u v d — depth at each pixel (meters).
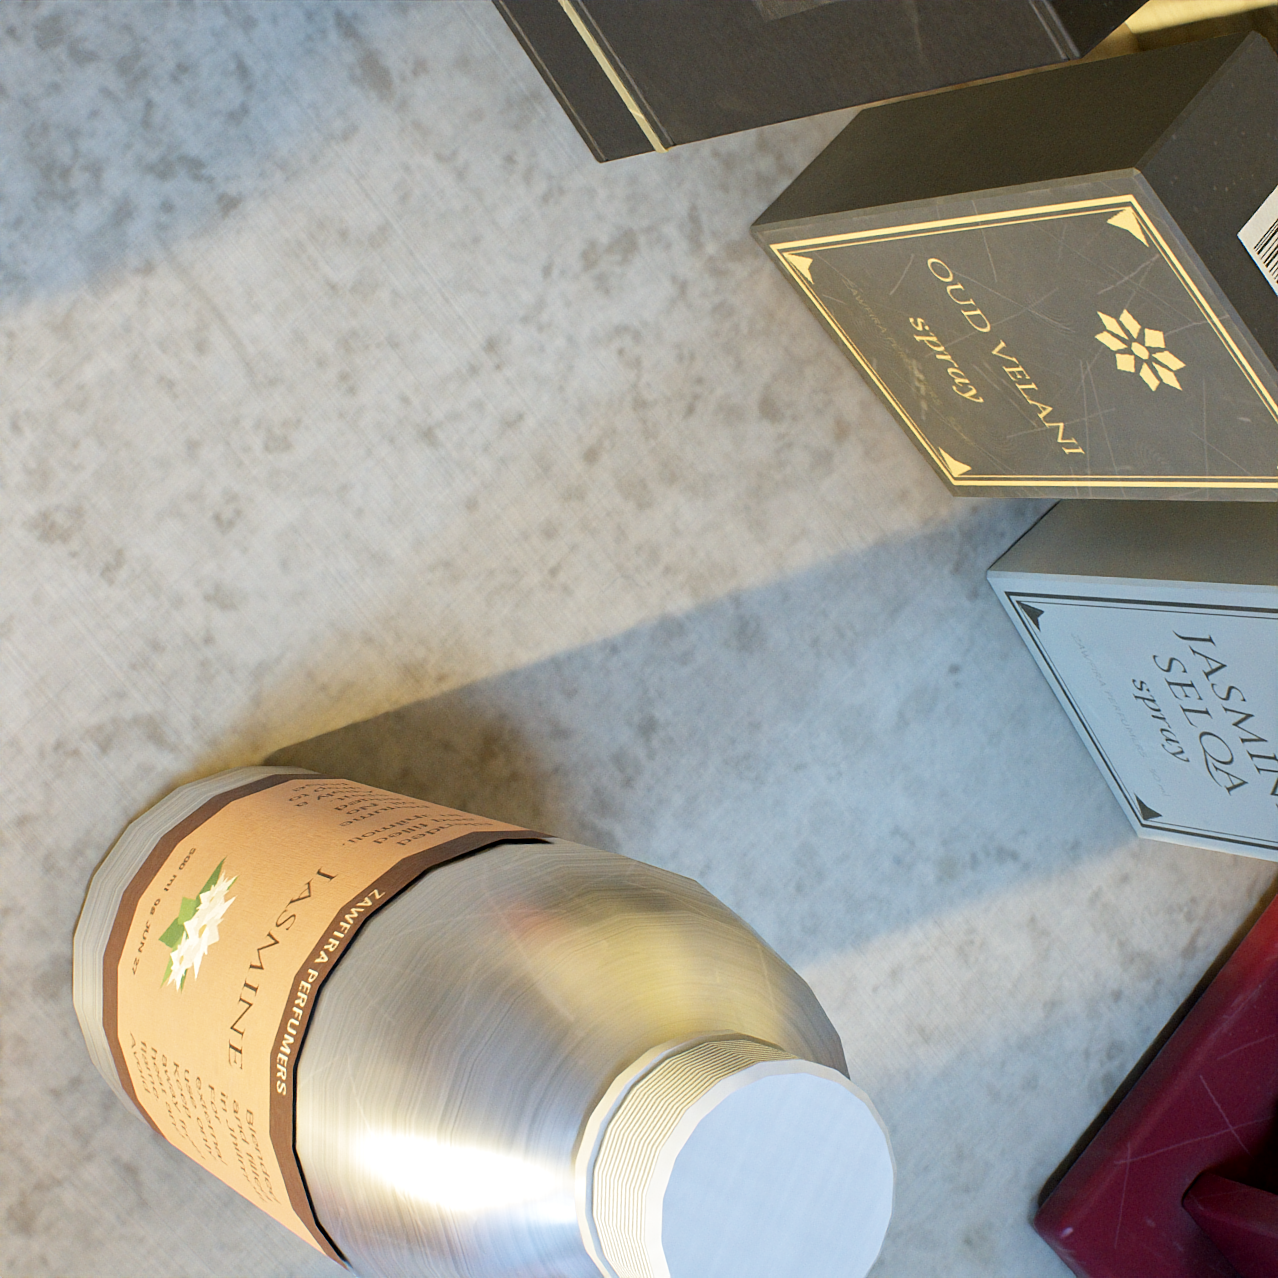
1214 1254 0.557
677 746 0.504
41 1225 0.446
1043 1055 0.551
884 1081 0.531
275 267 0.461
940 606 0.532
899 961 0.531
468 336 0.479
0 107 0.435
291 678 0.466
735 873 0.512
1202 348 0.426
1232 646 0.481
